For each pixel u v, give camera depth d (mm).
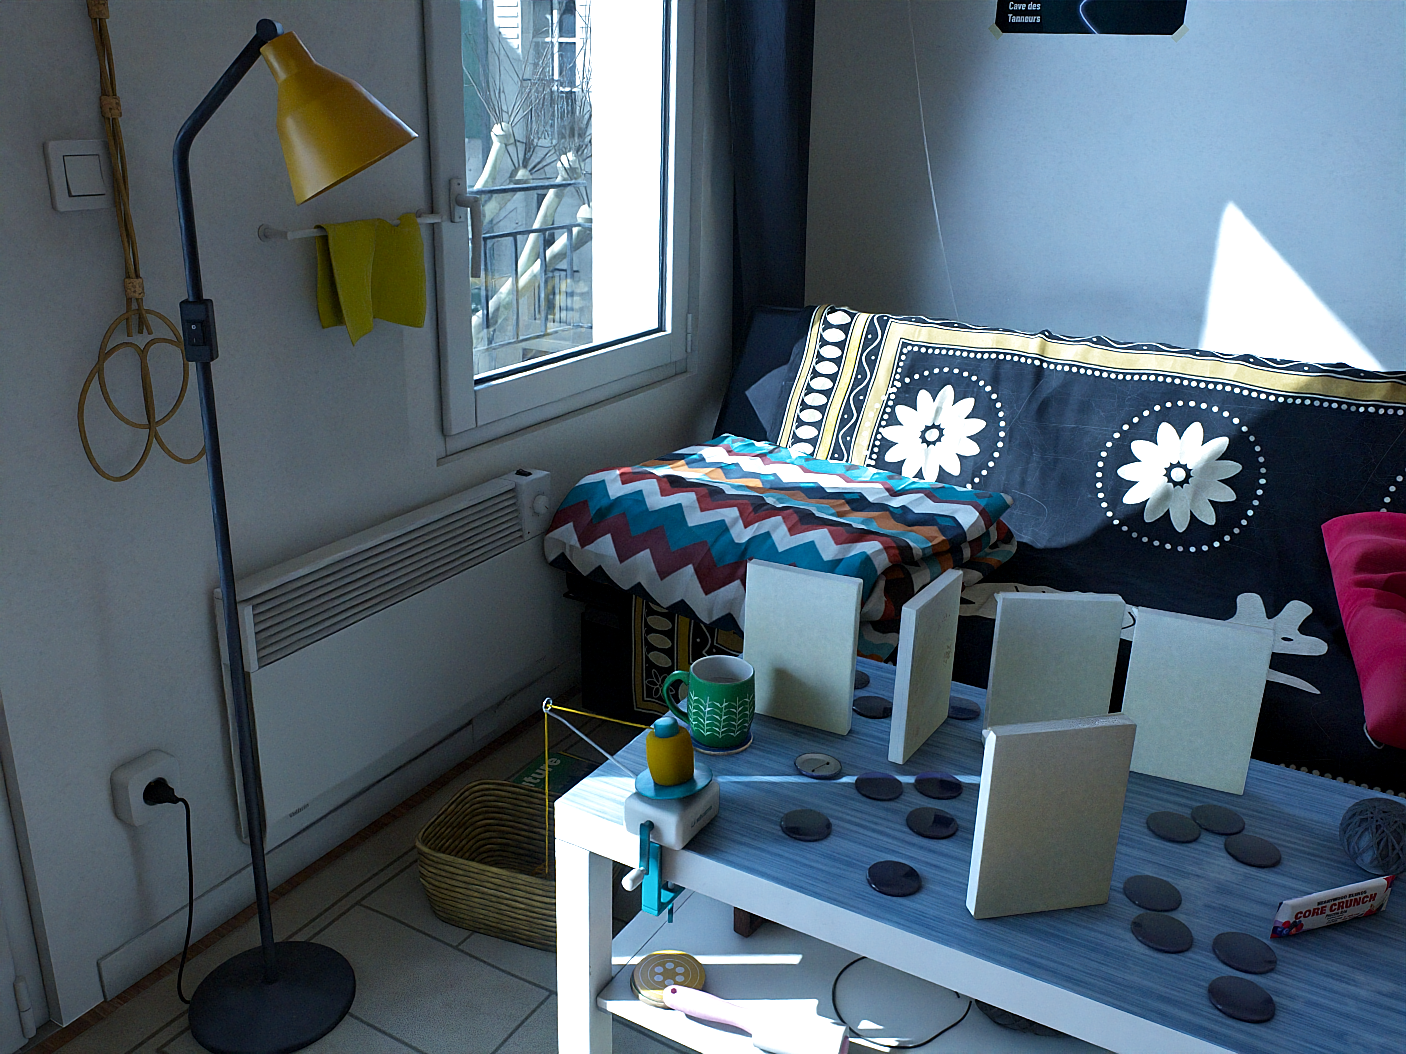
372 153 1269
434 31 1910
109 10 1434
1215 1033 1069
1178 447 2340
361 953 1796
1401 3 2422
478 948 1813
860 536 1992
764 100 2650
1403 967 1157
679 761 1301
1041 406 2471
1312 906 1186
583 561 2192
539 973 1765
